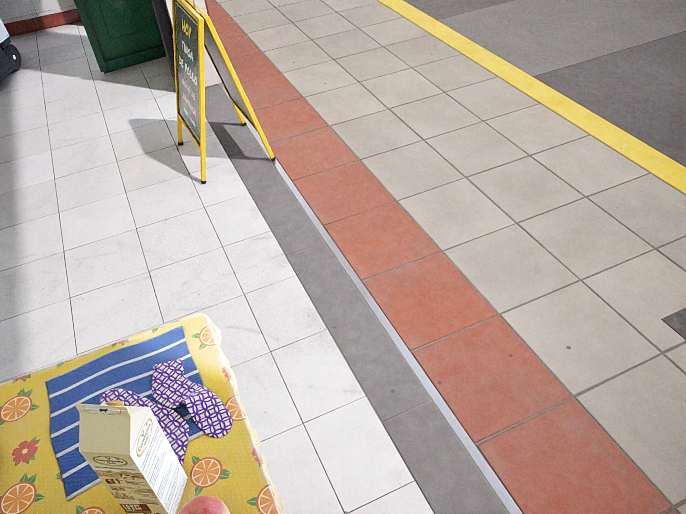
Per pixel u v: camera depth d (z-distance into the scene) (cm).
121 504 86.4
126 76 391.2
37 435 101.8
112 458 75.9
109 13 375.2
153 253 252.1
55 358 212.0
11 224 275.4
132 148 319.9
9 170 311.9
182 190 286.3
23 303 234.7
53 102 369.8
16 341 219.6
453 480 167.3
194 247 253.1
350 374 197.4
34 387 109.6
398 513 161.5
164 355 113.0
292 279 233.9
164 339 116.0
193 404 102.2
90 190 292.1
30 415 105.0
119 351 114.5
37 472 96.5
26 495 93.6
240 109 305.3
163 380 108.2
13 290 240.9
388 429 180.9
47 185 298.4
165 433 99.8
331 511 163.2
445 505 162.2
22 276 247.0
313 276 234.3
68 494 93.1
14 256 257.4
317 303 223.1
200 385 106.8
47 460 98.0
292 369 200.7
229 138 320.5
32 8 459.1
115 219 272.4
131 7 379.8
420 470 170.3
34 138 336.3
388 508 162.7
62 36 455.9
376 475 170.1
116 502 91.7
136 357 113.2
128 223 269.4
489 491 164.2
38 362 211.2
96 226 269.4
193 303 227.9
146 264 247.4
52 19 469.5
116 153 317.1
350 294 225.4
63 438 100.8
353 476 170.4
